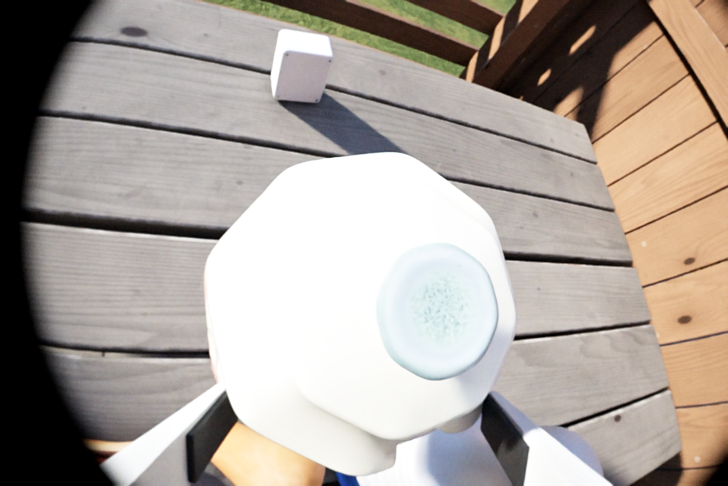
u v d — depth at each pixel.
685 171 0.770
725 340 0.652
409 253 0.068
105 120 0.338
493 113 0.660
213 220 0.350
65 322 0.252
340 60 0.530
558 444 0.080
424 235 0.085
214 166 0.372
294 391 0.086
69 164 0.299
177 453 0.068
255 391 0.088
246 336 0.089
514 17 1.029
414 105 0.565
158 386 0.271
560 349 0.494
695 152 0.750
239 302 0.090
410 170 0.117
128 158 0.331
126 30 0.383
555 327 0.507
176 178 0.348
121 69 0.362
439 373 0.066
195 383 0.285
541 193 0.627
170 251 0.319
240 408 0.088
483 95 0.670
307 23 1.606
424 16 2.103
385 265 0.080
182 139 0.367
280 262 0.090
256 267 0.092
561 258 0.590
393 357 0.064
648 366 0.575
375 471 0.097
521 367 0.450
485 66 1.160
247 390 0.088
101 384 0.249
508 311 0.092
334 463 0.093
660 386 0.570
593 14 1.036
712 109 0.715
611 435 0.473
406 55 1.845
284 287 0.074
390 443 0.096
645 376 0.561
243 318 0.090
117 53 0.367
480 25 1.138
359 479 0.281
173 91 0.384
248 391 0.088
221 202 0.361
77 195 0.294
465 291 0.071
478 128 0.625
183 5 0.438
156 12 0.413
